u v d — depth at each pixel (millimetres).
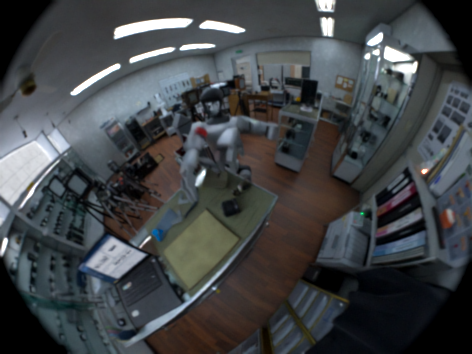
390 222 198
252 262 919
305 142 1616
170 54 1933
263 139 2300
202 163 363
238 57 3082
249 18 905
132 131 2529
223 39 1910
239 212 401
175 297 201
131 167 1851
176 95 3345
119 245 210
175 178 1908
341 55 1206
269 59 2599
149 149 2999
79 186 413
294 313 324
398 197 190
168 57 2107
